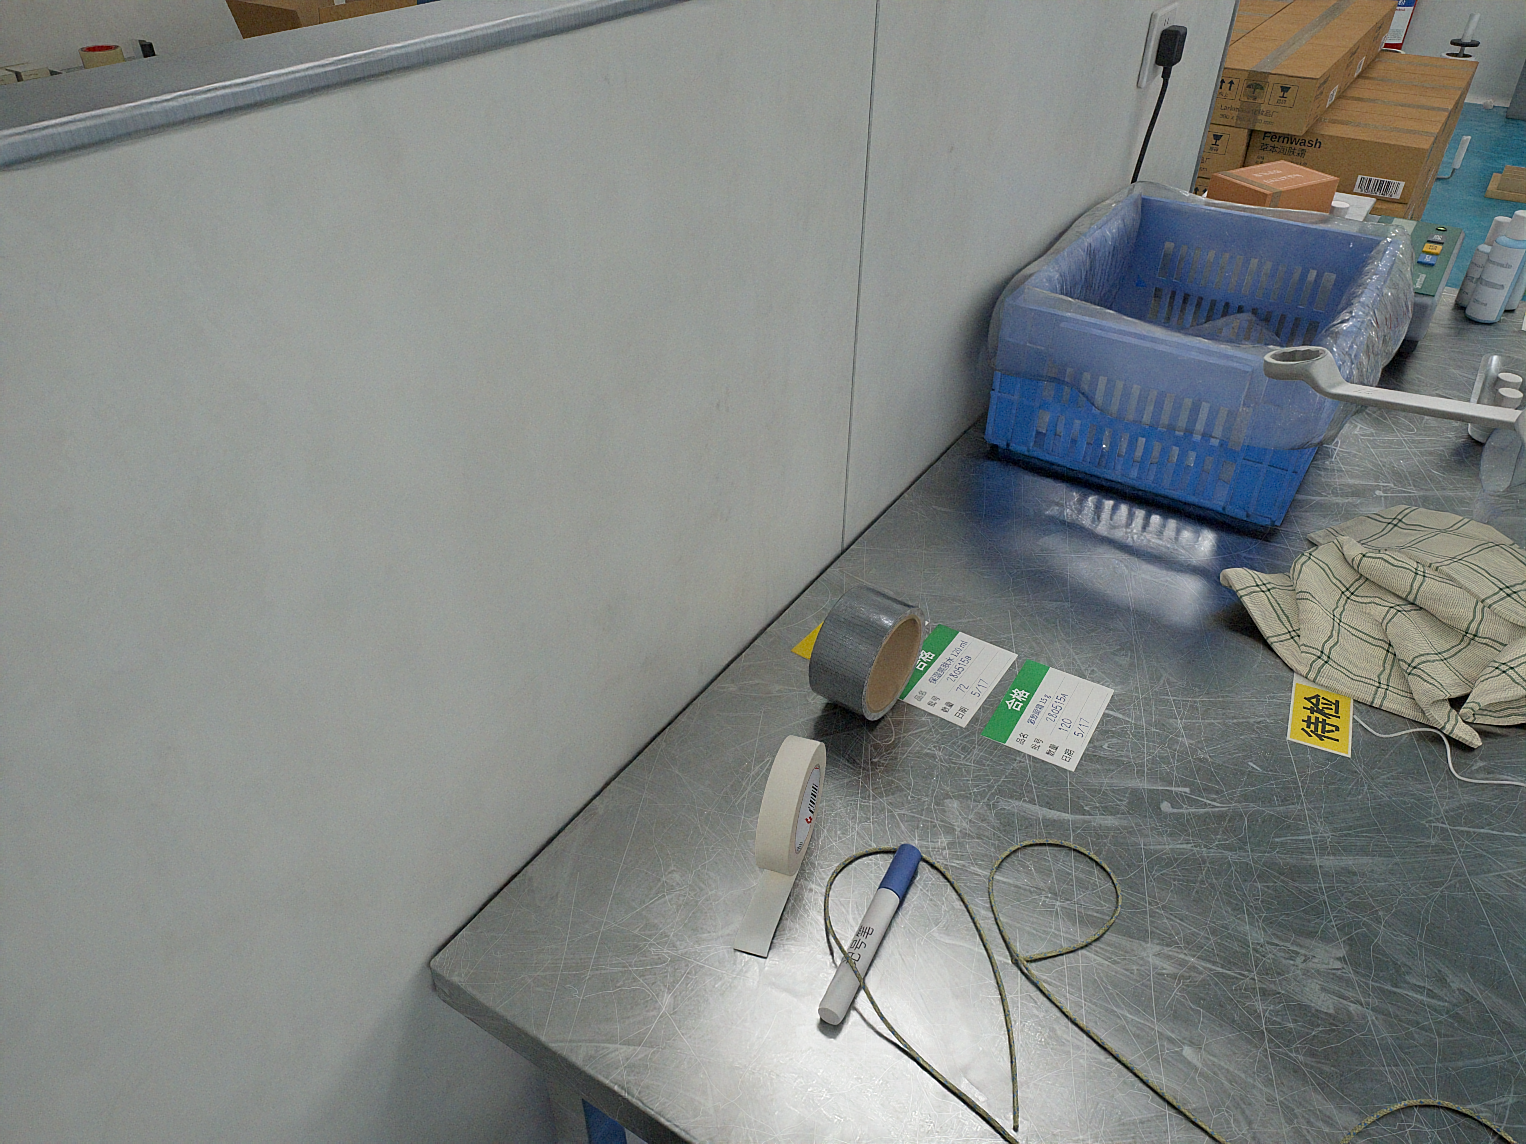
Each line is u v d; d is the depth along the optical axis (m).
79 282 0.388
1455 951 0.707
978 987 0.683
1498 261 1.442
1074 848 0.768
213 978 0.553
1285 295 1.342
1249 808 0.801
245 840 0.540
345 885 0.613
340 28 0.482
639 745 0.848
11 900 0.446
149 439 0.429
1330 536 1.072
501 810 0.718
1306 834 0.782
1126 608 0.987
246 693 0.510
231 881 0.541
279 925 0.580
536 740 0.726
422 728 0.624
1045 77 1.104
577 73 0.558
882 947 0.705
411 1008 0.707
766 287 0.782
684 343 0.718
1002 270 1.186
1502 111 5.446
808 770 0.711
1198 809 0.800
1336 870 0.757
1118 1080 0.636
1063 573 1.029
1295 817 0.795
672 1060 0.644
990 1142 0.607
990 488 1.147
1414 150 2.608
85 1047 0.501
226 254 0.431
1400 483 1.160
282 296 0.458
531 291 0.581
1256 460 1.055
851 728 0.863
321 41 0.460
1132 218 1.393
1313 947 0.708
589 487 0.682
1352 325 1.068
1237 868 0.758
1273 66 2.688
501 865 0.740
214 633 0.484
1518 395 1.281
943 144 0.953
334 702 0.559
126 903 0.493
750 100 0.691
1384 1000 0.679
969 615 0.978
